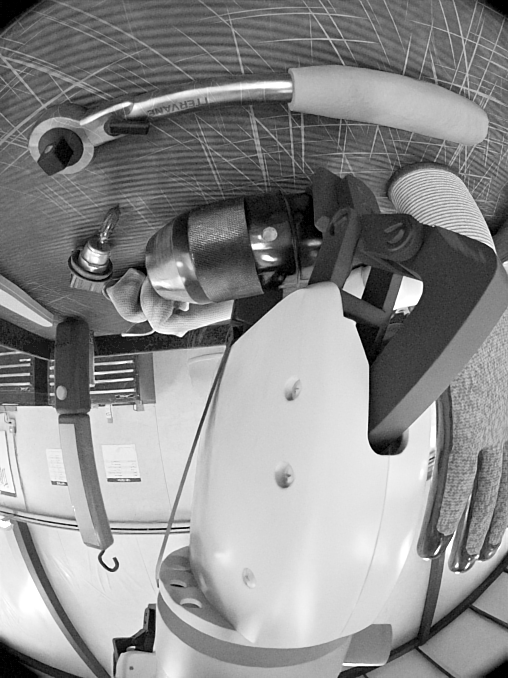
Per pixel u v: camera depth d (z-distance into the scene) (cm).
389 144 9.5
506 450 8.3
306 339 5.4
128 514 202.5
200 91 5.7
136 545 213.8
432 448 286.7
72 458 20.9
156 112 6.0
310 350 5.2
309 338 5.3
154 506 211.4
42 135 5.0
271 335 7.0
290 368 5.5
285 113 8.0
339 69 5.0
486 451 8.1
